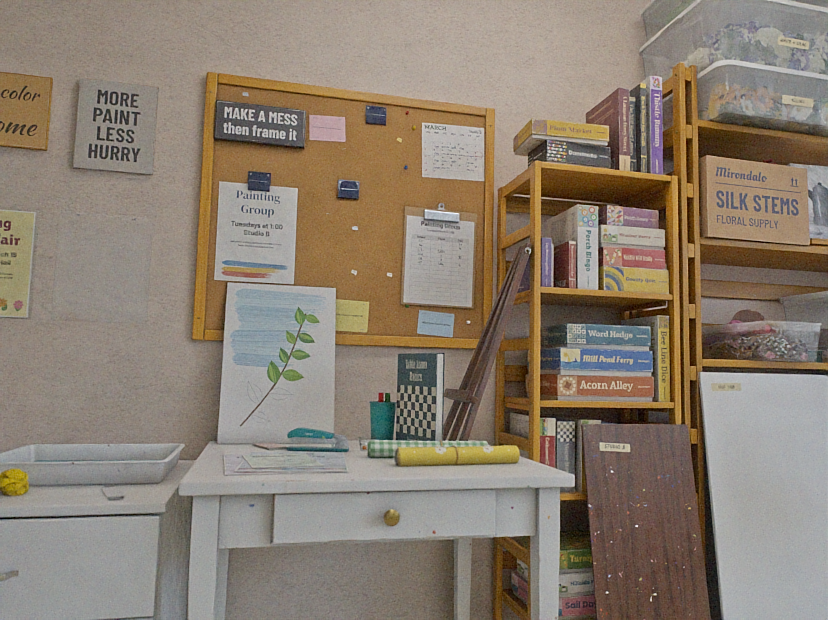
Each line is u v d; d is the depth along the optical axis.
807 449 1.771
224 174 1.762
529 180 1.739
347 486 1.147
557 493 1.267
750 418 1.746
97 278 1.674
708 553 2.043
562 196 1.959
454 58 1.974
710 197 1.785
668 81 1.894
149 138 1.720
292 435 1.520
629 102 1.809
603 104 1.867
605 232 1.736
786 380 1.800
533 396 1.624
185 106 1.766
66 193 1.673
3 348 1.608
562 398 1.661
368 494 1.171
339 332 1.802
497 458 1.369
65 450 1.535
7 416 1.597
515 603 1.724
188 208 1.745
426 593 1.814
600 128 1.752
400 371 1.661
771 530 1.692
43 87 1.667
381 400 1.671
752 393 1.764
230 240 1.749
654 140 1.803
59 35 1.702
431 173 1.909
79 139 1.677
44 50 1.690
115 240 1.693
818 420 1.799
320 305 1.780
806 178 1.883
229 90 1.785
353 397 1.810
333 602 1.750
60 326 1.643
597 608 1.533
